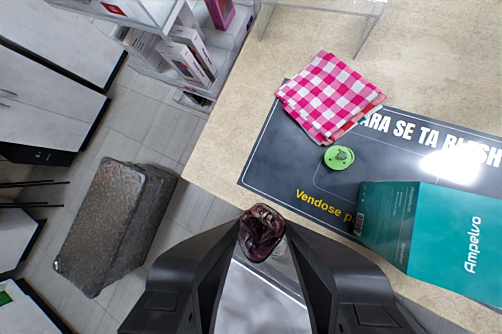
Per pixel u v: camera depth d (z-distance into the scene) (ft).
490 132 0.766
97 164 4.991
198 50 1.425
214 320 0.264
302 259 0.324
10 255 4.426
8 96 3.403
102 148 5.059
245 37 1.845
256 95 1.048
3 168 4.926
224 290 0.792
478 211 0.452
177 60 1.419
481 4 0.867
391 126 0.856
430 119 0.825
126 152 4.841
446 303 0.698
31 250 4.957
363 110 0.851
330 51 0.996
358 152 0.868
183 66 1.483
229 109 1.071
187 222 4.082
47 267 4.729
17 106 3.557
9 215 4.598
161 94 4.940
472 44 0.844
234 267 0.801
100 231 3.228
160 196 3.881
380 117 0.874
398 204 0.555
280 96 0.996
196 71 1.525
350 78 0.866
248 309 0.757
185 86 1.902
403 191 0.547
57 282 4.572
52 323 4.065
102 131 5.177
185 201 4.189
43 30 3.677
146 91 5.082
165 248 4.084
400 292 0.735
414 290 0.727
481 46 0.834
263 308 0.745
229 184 0.985
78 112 4.537
